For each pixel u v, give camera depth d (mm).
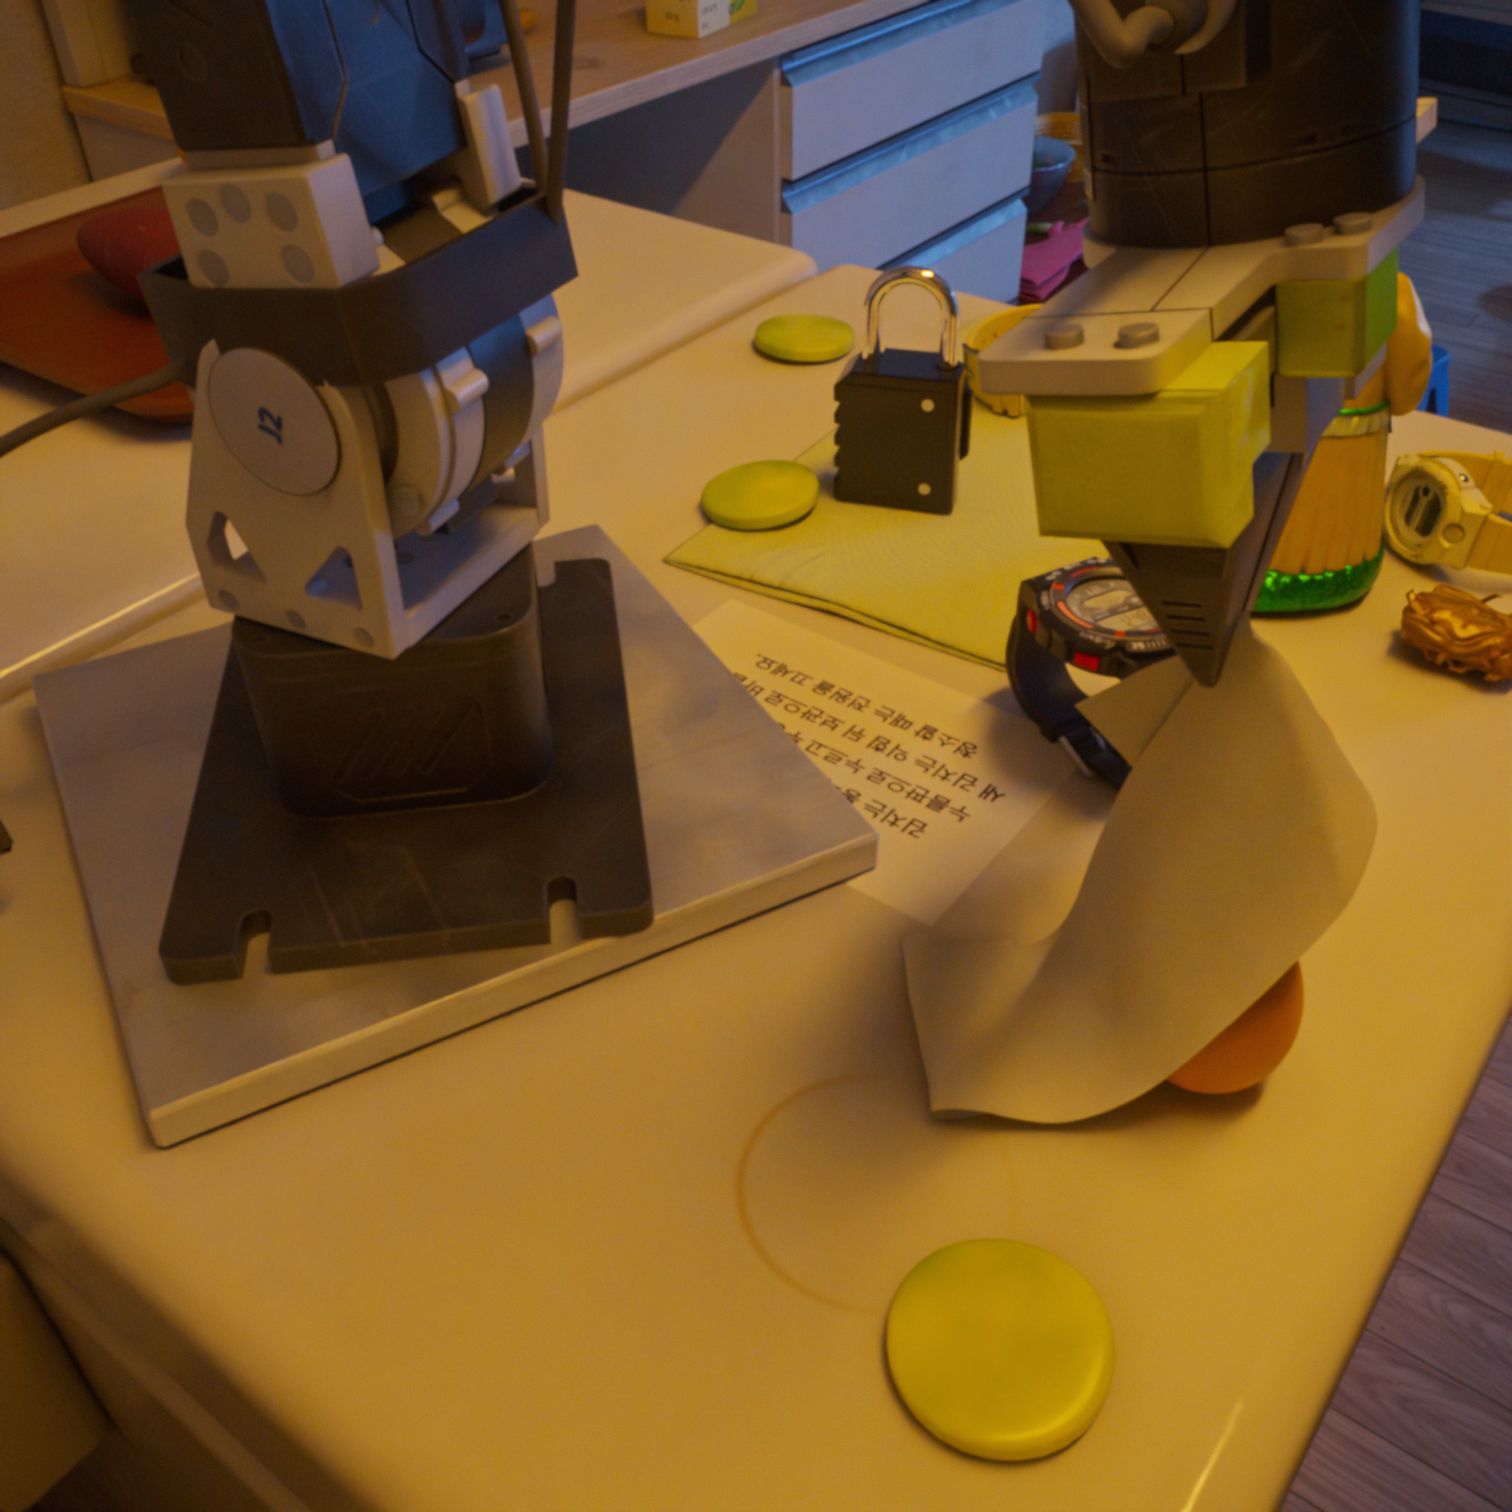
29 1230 389
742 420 659
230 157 317
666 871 411
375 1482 300
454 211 353
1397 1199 347
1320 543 517
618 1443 300
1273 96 224
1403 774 463
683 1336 318
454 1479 296
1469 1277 1369
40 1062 378
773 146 1683
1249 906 324
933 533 576
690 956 405
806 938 410
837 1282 327
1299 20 218
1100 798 455
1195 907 333
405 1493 297
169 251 712
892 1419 303
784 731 461
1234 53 212
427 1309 323
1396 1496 1215
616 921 388
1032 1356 304
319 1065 365
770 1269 330
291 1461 328
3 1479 462
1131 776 339
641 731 461
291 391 332
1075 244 2513
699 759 449
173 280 339
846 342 706
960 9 1869
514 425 367
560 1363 313
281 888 394
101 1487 654
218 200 313
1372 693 496
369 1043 369
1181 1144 355
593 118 1411
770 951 406
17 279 790
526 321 360
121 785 442
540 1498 291
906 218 1934
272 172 306
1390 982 395
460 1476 296
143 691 480
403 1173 351
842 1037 382
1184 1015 338
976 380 659
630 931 391
